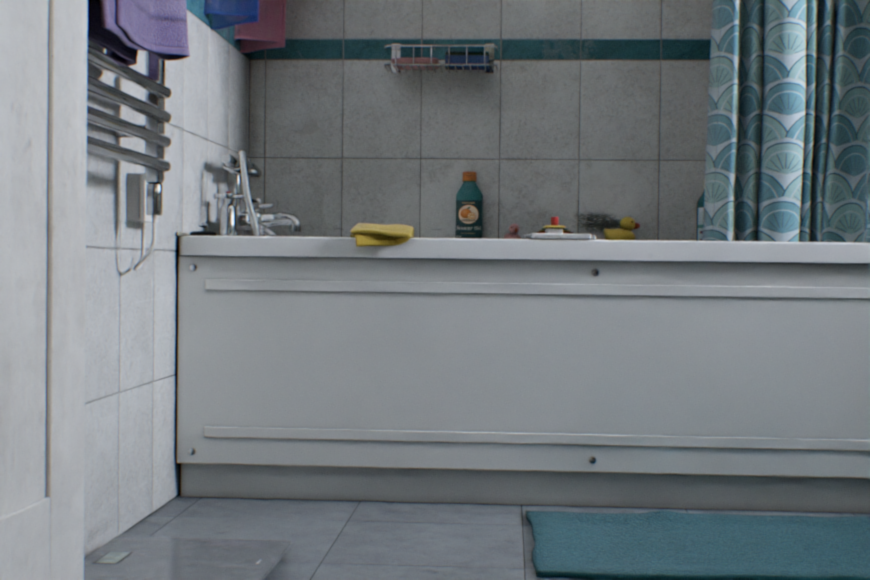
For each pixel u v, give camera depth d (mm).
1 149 1242
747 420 2414
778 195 2474
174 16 1939
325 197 3150
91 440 1993
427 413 2453
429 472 2486
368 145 3141
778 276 2405
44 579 1349
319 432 2463
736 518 2315
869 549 2092
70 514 1419
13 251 1273
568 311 2432
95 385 2008
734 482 2448
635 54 3095
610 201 3106
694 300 2416
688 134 3091
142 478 2274
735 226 2568
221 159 2859
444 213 3132
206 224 2505
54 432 1370
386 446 2459
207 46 2716
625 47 3097
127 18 1755
